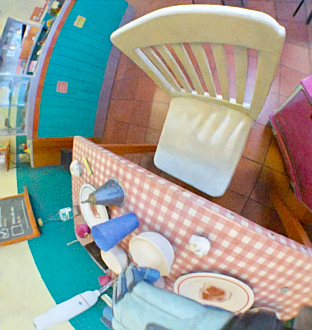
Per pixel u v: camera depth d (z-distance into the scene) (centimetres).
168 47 96.0
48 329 17.6
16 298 22.3
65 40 79.8
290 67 41.0
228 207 84.8
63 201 110.9
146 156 126.6
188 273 27.1
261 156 68.2
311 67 29.2
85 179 52.9
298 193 42.9
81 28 83.0
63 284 44.7
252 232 18.1
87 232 53.7
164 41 22.6
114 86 145.1
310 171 26.1
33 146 140.3
